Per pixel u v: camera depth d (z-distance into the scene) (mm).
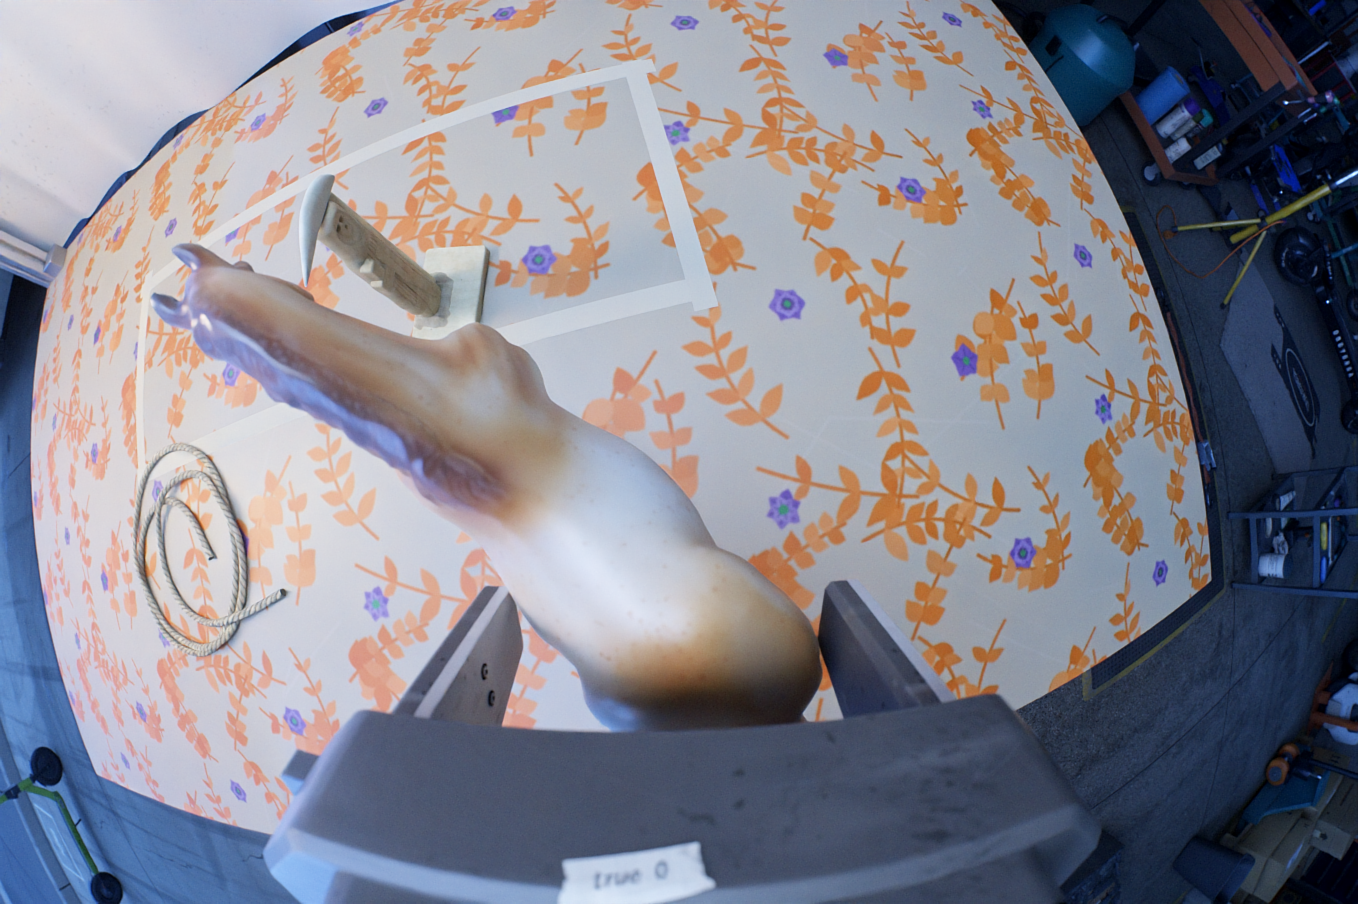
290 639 306
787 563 325
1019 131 371
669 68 363
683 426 332
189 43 248
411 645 310
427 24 368
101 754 262
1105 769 1053
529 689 310
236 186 345
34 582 950
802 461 332
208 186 345
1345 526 711
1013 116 373
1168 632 1092
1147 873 990
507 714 308
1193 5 1632
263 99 357
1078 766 1055
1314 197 596
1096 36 849
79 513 301
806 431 334
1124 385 347
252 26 302
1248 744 1052
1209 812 1016
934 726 55
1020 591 326
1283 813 744
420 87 358
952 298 348
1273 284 1283
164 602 301
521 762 51
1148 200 1264
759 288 344
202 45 266
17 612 903
